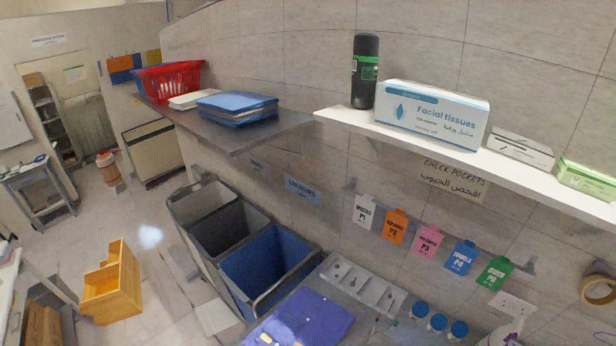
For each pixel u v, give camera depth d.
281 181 1.138
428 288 0.785
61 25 1.631
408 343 0.672
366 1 0.522
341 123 0.490
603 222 0.205
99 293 1.300
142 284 1.645
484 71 0.418
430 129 0.417
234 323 1.482
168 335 1.308
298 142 0.941
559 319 0.443
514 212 0.481
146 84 1.089
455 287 0.696
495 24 0.356
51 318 0.934
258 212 1.331
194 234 1.206
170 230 2.265
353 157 0.789
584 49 0.257
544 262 0.448
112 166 2.588
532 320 0.510
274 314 0.762
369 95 0.532
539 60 0.325
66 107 3.058
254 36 0.852
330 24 0.625
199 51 1.196
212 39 1.058
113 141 4.103
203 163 1.837
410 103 0.421
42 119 2.658
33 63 2.343
